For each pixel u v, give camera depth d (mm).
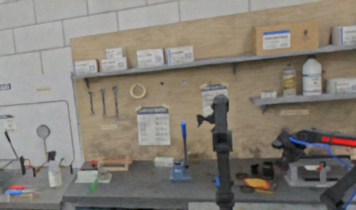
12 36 3184
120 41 2853
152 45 2777
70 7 2957
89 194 2514
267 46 2358
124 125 2977
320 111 2489
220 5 2587
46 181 3001
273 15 2471
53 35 3053
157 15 2743
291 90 2429
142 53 2660
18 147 3352
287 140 1922
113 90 2934
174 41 2718
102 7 2870
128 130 2974
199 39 2657
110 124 3016
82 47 2967
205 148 2795
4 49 3235
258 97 2560
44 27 3066
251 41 2546
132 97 2909
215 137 1924
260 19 2501
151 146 2935
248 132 2669
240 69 2605
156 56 2633
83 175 2744
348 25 2298
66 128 3150
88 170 2729
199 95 2734
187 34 2678
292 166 2208
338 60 2397
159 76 2805
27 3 3076
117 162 2874
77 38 2966
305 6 2399
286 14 2444
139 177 2666
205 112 2743
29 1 3067
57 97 3121
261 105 2605
